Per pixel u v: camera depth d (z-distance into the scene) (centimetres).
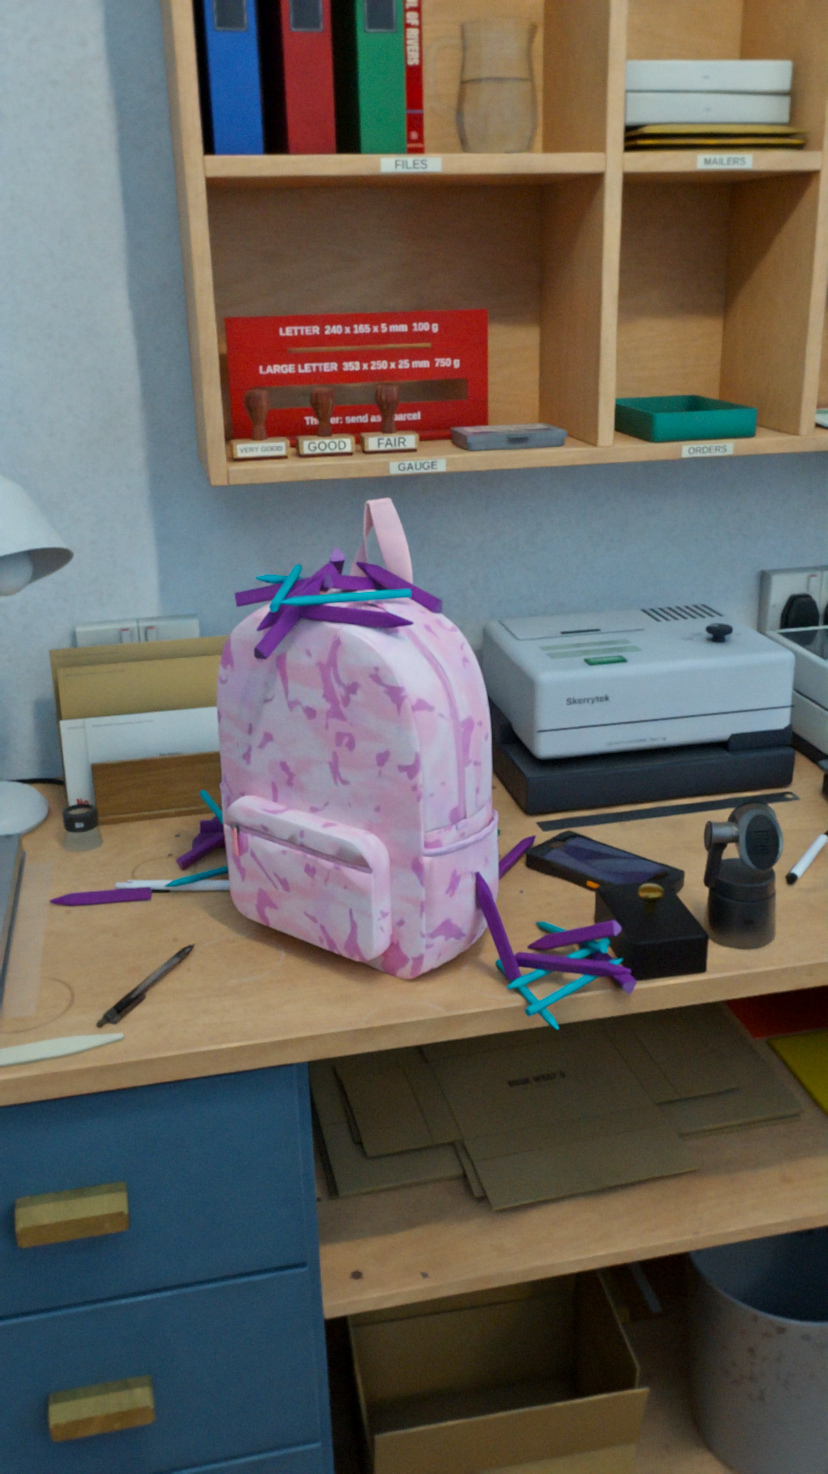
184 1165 107.5
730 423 139.3
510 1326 164.7
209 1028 105.0
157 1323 112.7
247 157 119.2
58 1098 103.1
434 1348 163.7
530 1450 140.2
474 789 107.0
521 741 151.3
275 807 111.8
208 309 123.0
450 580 161.2
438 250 146.2
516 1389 168.0
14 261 137.8
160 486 149.4
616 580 166.2
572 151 135.1
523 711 144.8
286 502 153.3
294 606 105.1
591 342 135.1
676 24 143.2
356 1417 156.4
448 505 157.8
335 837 106.6
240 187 136.7
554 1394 167.2
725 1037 155.2
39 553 128.0
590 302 134.2
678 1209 129.2
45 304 140.0
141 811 144.2
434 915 107.0
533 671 140.8
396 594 105.8
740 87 131.1
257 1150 108.6
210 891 127.9
